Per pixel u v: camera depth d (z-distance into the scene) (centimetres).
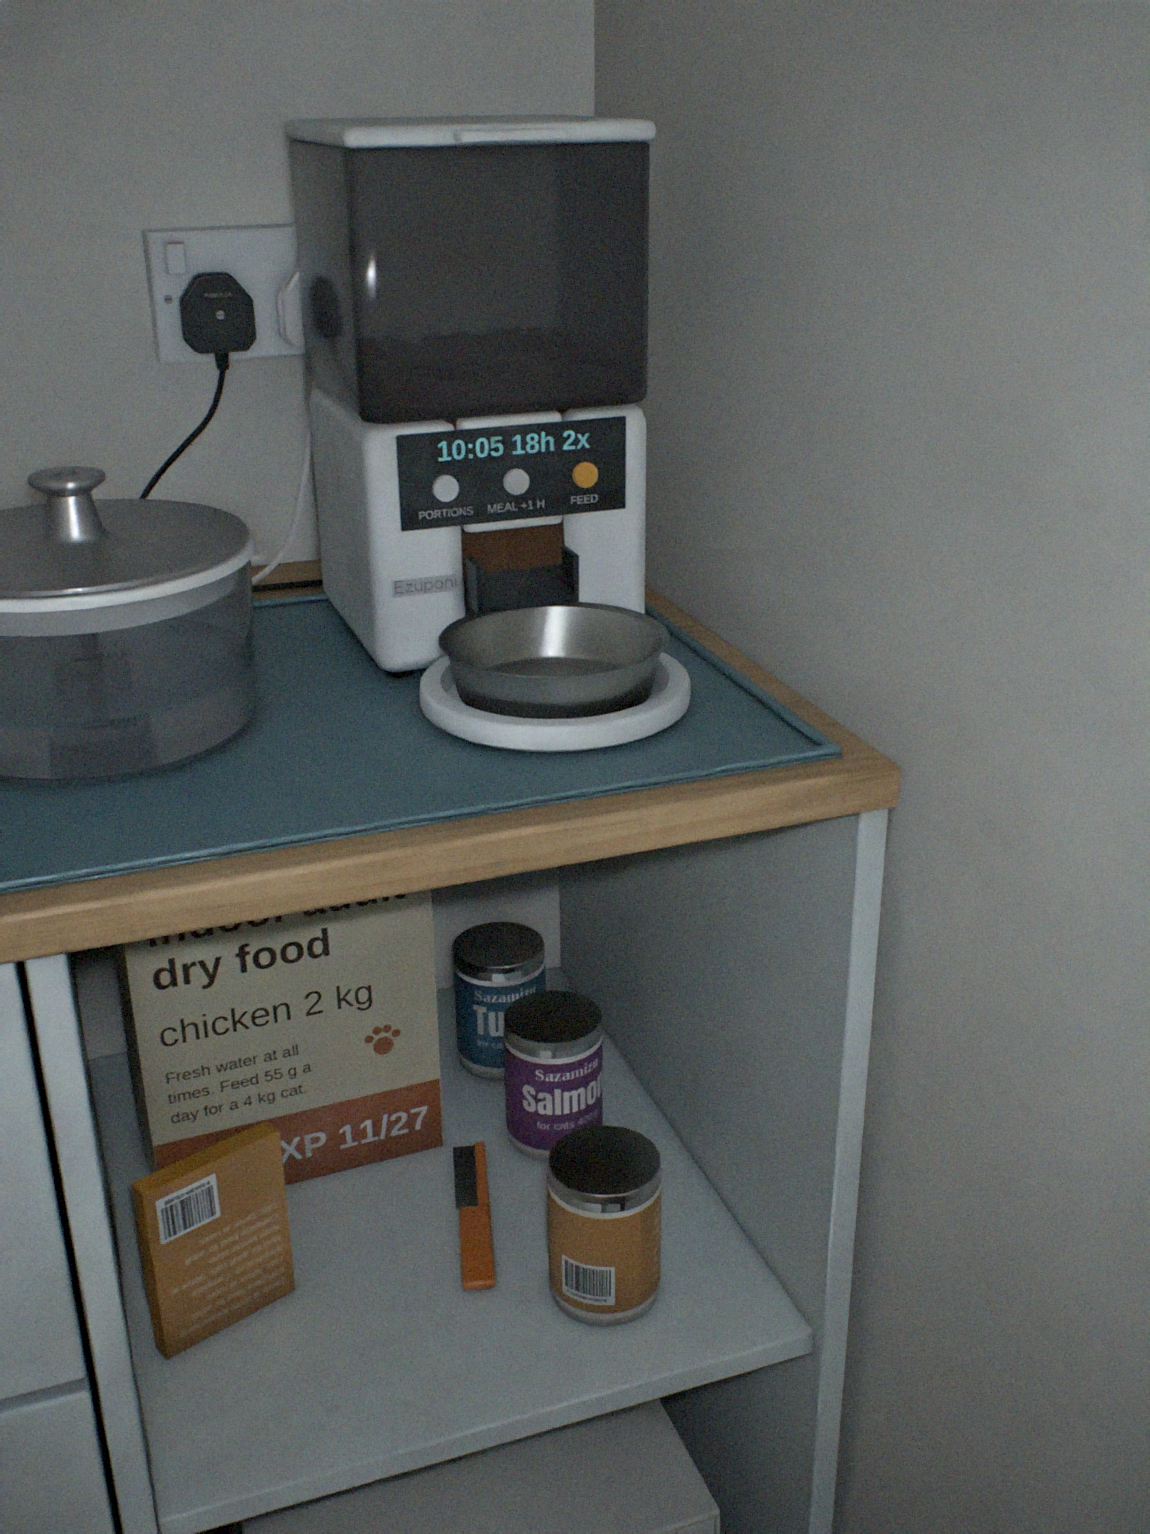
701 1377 99.1
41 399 110.2
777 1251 105.2
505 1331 101.5
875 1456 104.4
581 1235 99.1
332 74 108.8
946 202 76.1
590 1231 98.7
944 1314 92.6
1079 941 74.8
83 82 103.8
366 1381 97.7
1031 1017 79.5
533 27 112.2
